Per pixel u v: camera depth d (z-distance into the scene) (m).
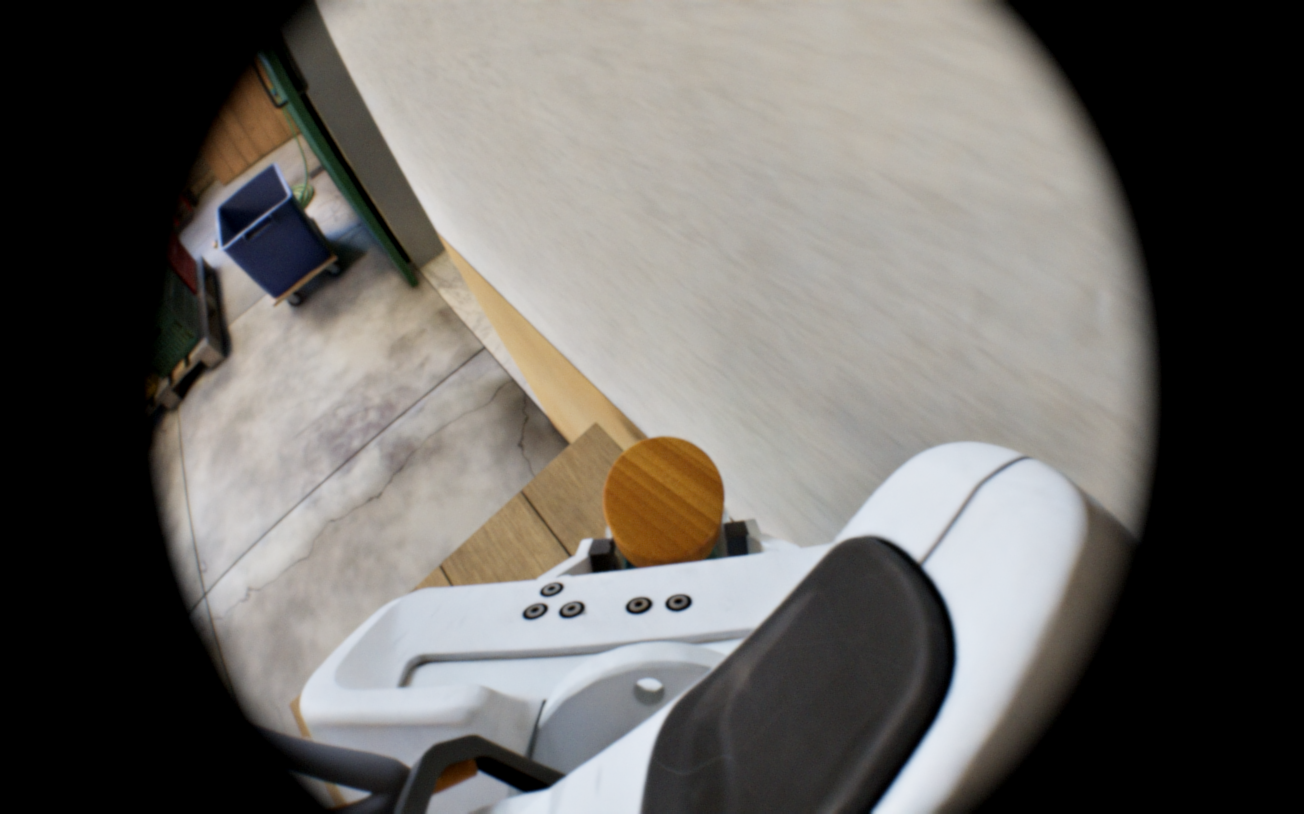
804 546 0.418
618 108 0.226
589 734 0.090
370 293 2.248
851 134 0.141
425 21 0.331
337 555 1.511
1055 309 0.122
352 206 2.586
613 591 0.139
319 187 3.023
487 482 1.587
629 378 0.519
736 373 0.309
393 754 0.085
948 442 0.193
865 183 0.149
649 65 0.190
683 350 0.353
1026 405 0.149
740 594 0.128
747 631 0.114
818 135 0.151
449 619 0.135
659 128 0.213
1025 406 0.150
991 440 0.172
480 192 0.516
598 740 0.090
